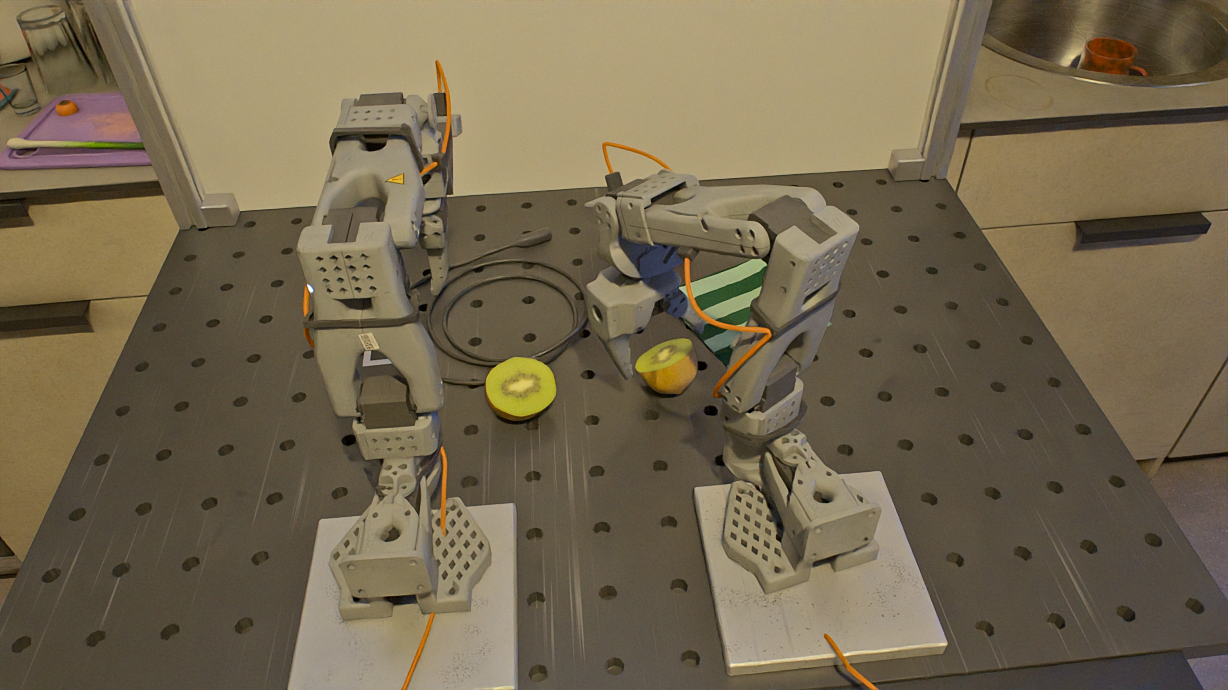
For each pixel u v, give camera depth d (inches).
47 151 43.43
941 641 22.52
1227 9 54.86
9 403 51.45
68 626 23.79
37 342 48.68
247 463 27.97
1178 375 61.58
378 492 23.06
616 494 26.85
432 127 24.40
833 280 20.51
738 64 36.14
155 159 35.18
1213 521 68.57
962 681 22.42
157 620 23.90
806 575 23.56
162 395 30.26
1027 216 50.43
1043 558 24.92
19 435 53.25
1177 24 56.42
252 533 25.98
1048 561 24.85
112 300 47.36
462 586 23.23
